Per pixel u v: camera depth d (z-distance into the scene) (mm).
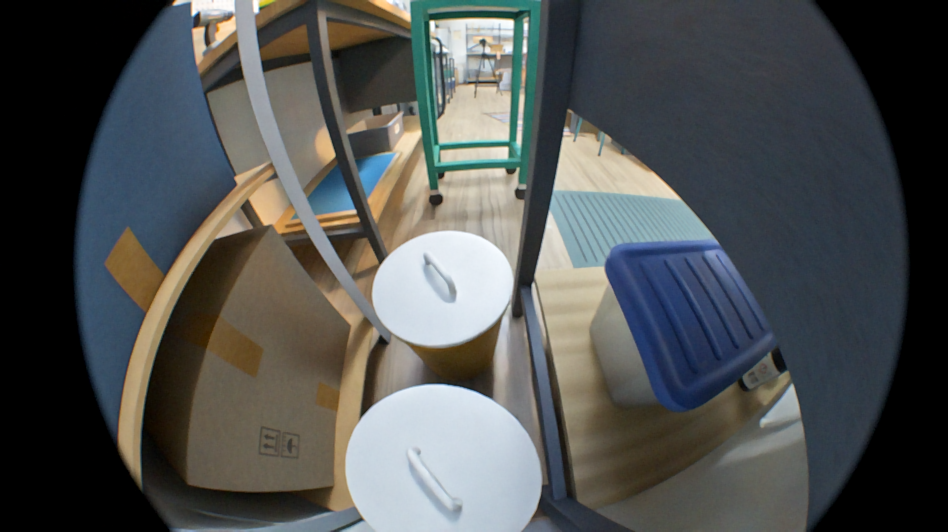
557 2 152
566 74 229
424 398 258
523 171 978
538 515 300
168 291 69
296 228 668
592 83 199
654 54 100
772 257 57
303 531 98
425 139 812
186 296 160
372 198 734
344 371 442
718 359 203
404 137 1235
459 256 419
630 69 133
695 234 985
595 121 215
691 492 178
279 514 124
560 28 180
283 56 460
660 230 985
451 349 331
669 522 128
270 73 476
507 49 4608
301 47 466
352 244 894
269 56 366
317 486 217
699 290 282
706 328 235
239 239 246
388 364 578
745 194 70
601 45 157
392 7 426
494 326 356
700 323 242
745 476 111
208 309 155
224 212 141
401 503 162
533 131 314
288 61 503
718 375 187
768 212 57
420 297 359
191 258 96
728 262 325
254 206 600
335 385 398
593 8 139
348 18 304
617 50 138
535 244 462
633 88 139
